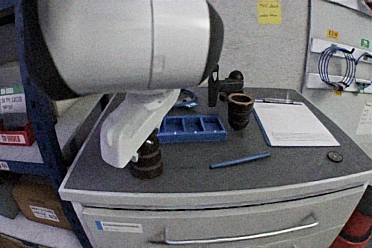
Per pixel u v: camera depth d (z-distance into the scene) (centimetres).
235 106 55.0
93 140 55.1
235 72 81.4
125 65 16.8
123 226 43.8
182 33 16.8
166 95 40.3
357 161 45.6
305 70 92.7
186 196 39.8
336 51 86.3
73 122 63.7
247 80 95.6
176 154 50.7
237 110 55.3
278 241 50.6
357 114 103.6
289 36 87.0
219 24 18.6
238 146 53.5
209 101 72.2
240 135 58.1
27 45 13.4
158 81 19.0
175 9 16.6
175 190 40.5
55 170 47.5
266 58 91.4
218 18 18.7
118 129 29.3
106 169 45.2
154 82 19.1
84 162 46.9
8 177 70.5
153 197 39.6
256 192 40.3
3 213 68.6
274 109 72.2
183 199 40.0
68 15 13.6
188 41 17.1
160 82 19.3
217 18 18.4
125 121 30.2
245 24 84.8
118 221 43.1
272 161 48.0
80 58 15.4
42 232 68.7
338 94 85.8
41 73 14.9
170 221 43.3
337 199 44.8
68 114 68.7
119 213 43.2
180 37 16.8
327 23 82.0
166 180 42.9
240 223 44.9
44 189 69.6
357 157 47.1
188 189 40.8
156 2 16.4
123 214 43.0
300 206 44.1
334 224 50.1
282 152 50.9
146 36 16.2
